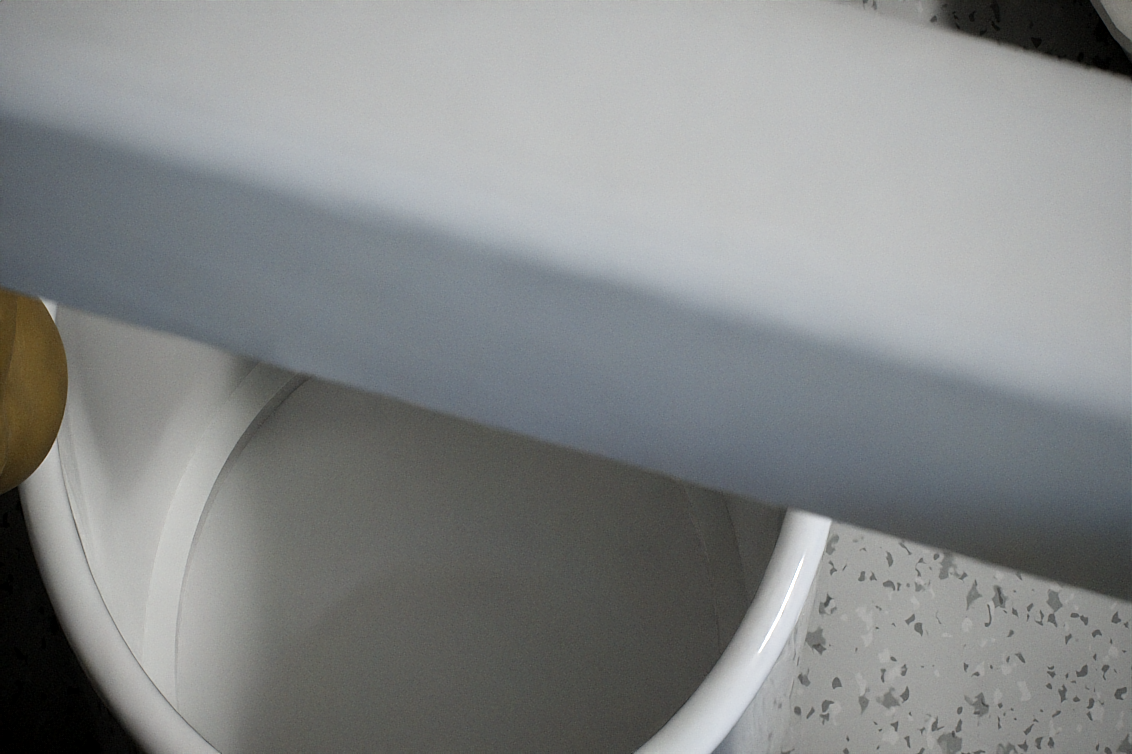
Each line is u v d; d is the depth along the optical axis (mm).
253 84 140
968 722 557
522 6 141
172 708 426
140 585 536
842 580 563
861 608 562
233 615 550
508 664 548
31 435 406
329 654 548
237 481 556
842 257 139
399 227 141
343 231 142
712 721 425
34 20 141
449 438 558
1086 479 144
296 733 545
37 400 405
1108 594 155
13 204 149
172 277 151
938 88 140
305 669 548
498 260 141
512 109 140
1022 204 139
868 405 144
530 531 554
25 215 150
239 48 140
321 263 146
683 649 549
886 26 142
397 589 551
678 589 552
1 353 389
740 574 547
